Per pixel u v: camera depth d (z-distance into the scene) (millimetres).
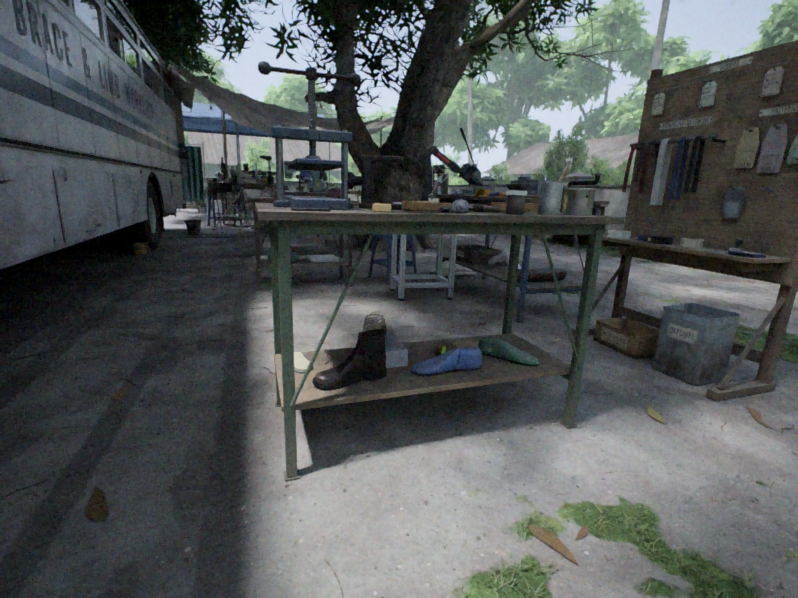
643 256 2501
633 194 2544
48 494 1168
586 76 25001
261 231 8091
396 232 1187
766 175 1887
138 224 4975
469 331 2672
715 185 2095
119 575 936
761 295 4031
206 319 2723
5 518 1081
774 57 1837
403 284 3314
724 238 2068
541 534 1083
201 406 1657
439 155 3277
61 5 2818
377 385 1390
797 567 1019
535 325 2845
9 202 2041
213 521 1095
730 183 2030
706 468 1385
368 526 1096
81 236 2887
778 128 1834
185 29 8296
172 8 7661
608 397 1854
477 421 1620
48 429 1469
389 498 1198
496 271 3406
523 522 1128
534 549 1044
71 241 2722
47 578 923
